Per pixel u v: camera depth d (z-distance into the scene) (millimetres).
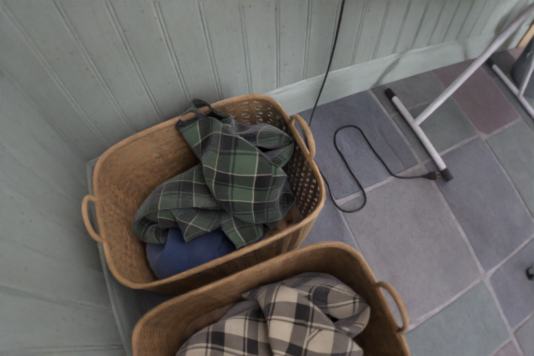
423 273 782
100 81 604
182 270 704
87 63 550
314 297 591
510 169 911
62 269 490
